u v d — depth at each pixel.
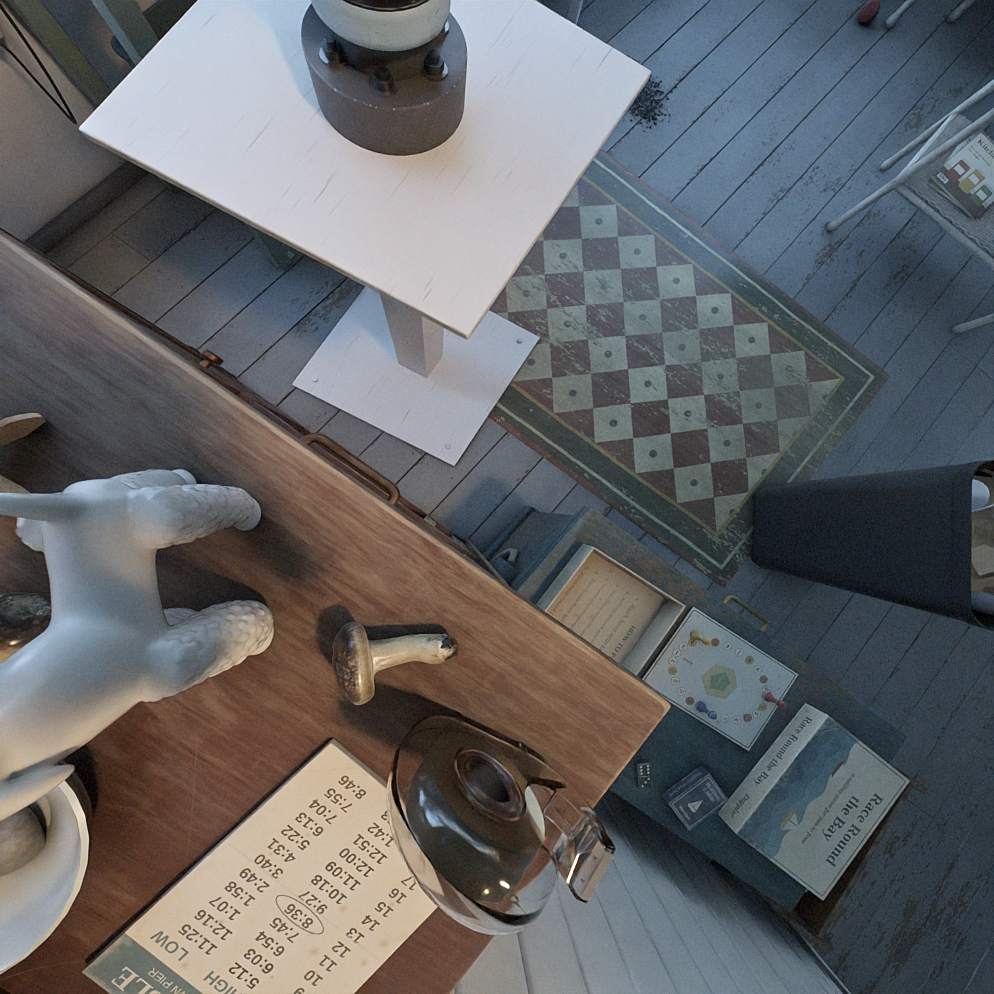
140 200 1.030
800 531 0.994
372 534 0.185
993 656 1.232
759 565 1.134
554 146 0.394
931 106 1.358
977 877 1.171
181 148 0.351
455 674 0.185
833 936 1.107
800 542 0.991
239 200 0.354
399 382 1.061
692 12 1.271
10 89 0.769
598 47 0.408
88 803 0.147
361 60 0.318
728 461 1.171
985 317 1.219
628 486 1.129
